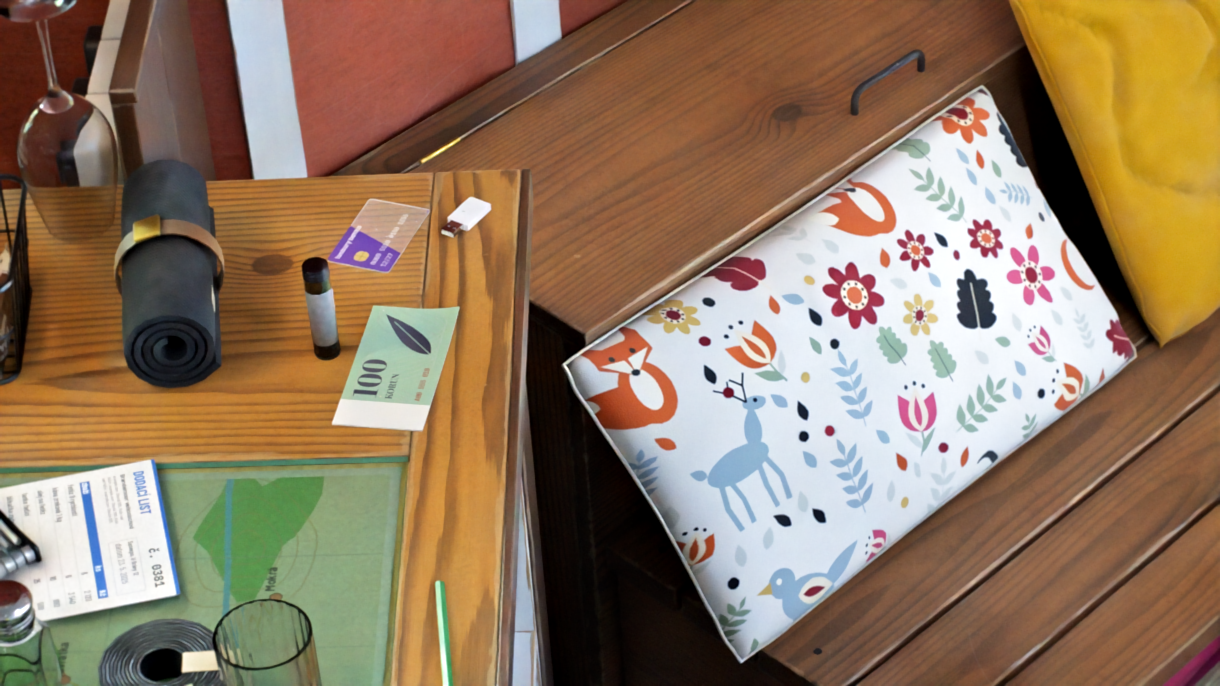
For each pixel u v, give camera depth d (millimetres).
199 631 2032
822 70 2992
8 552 2136
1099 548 2818
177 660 2026
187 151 2675
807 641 2746
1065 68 2937
